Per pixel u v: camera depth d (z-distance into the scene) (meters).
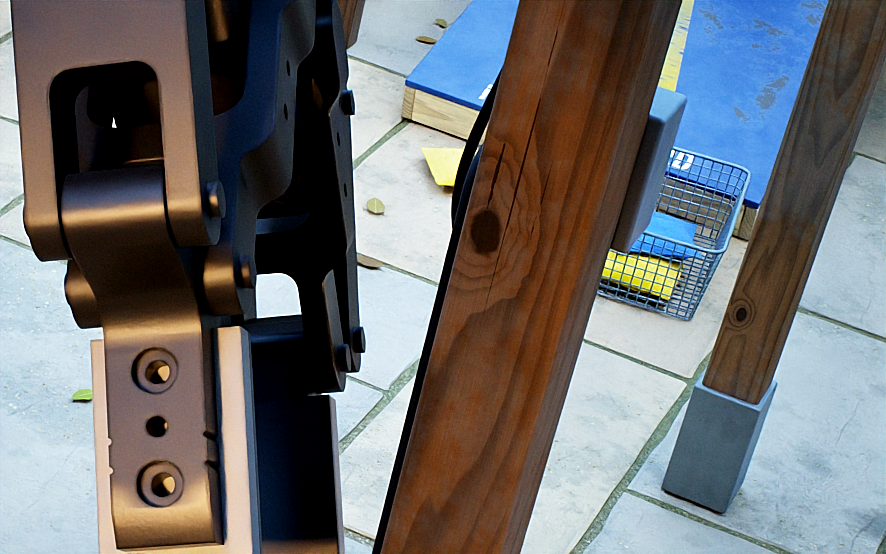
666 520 2.539
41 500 2.383
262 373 0.380
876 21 2.251
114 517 0.302
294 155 0.364
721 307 3.008
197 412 0.301
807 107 2.322
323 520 0.371
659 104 1.179
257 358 0.380
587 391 2.761
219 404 0.308
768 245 2.406
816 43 2.290
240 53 0.329
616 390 2.774
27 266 2.808
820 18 3.498
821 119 2.320
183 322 0.303
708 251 2.879
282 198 0.358
